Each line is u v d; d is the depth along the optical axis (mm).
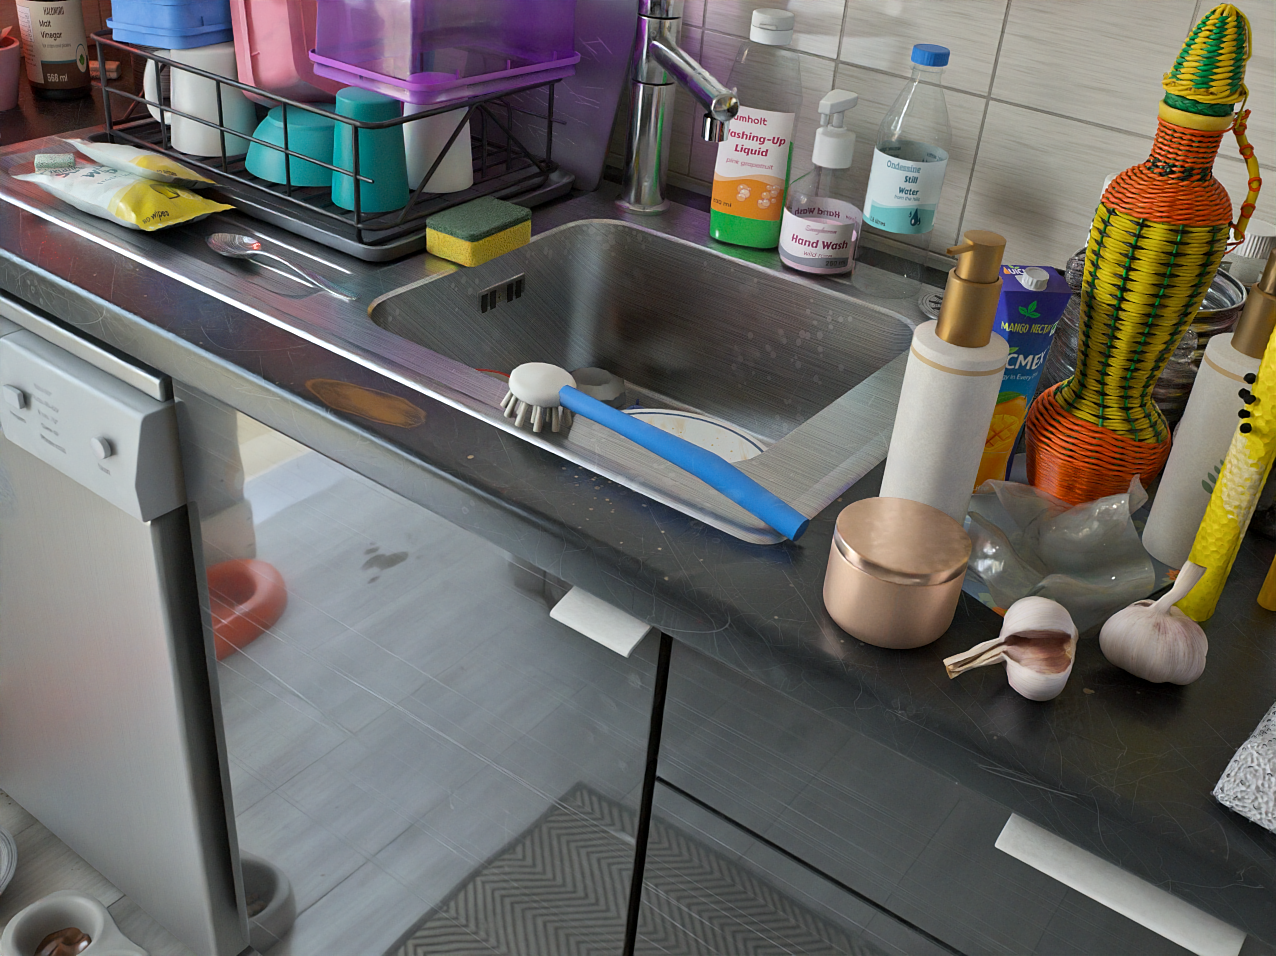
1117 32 1067
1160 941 687
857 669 714
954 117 1179
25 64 1587
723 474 823
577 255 1280
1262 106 1023
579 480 859
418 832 1096
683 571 780
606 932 986
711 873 891
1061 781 656
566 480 858
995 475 866
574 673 886
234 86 1168
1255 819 623
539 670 909
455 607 939
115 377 1115
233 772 1266
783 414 1239
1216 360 760
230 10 1244
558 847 980
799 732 788
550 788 956
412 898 1148
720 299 1239
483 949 1108
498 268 1190
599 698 881
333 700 1096
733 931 902
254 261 1134
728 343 1250
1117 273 779
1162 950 688
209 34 1230
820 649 726
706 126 1065
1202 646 708
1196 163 751
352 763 1118
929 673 716
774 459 899
